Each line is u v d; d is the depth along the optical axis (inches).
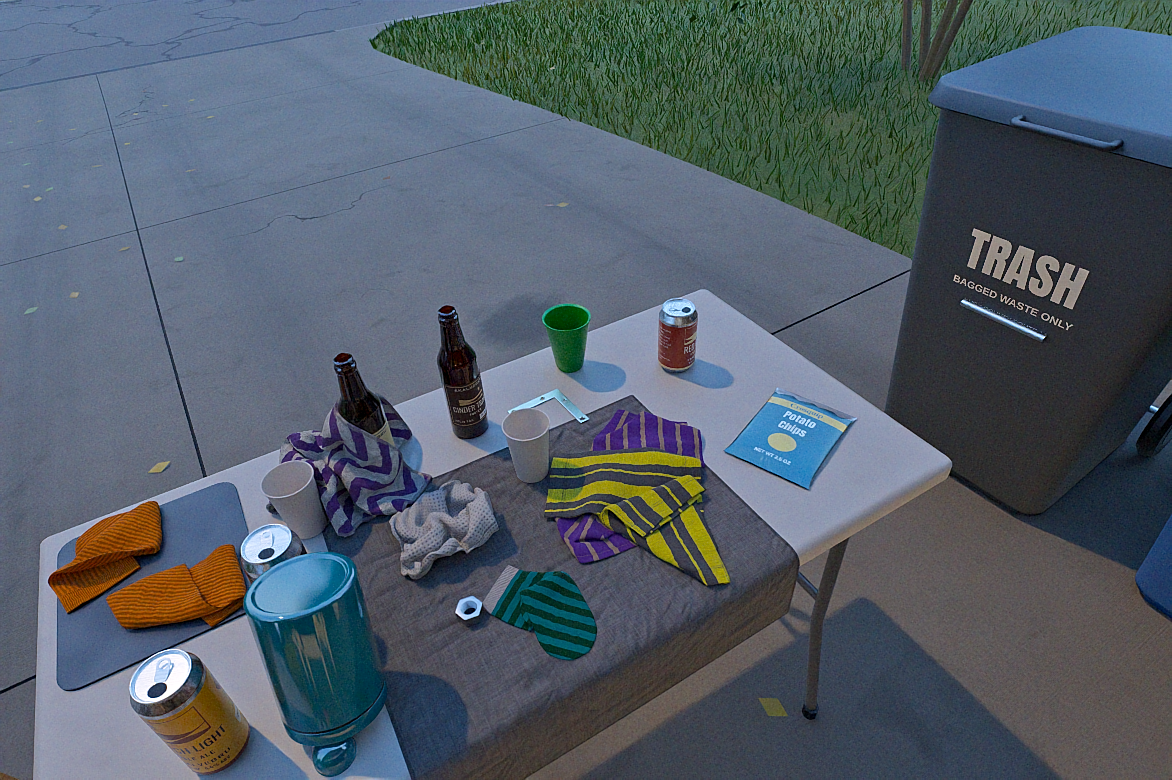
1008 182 58.54
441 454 43.63
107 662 33.56
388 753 29.80
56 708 32.06
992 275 63.43
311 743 28.71
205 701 27.04
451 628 34.20
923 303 70.88
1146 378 63.53
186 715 26.42
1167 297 53.21
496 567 36.84
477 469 42.43
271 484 37.95
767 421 43.71
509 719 30.74
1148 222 51.55
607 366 49.69
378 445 38.77
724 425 44.43
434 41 317.94
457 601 35.36
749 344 50.89
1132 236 52.82
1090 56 62.43
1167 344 59.89
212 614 35.13
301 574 28.96
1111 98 54.05
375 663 29.82
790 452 41.50
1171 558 61.28
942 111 60.97
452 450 43.86
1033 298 61.27
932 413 76.35
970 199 61.91
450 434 45.01
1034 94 55.57
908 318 73.37
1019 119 53.95
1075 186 54.48
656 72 216.68
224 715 28.25
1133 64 60.13
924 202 66.44
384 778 29.03
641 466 40.83
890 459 41.49
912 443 42.41
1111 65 60.21
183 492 42.18
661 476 40.40
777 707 59.52
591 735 35.02
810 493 39.76
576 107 202.39
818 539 37.45
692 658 36.21
